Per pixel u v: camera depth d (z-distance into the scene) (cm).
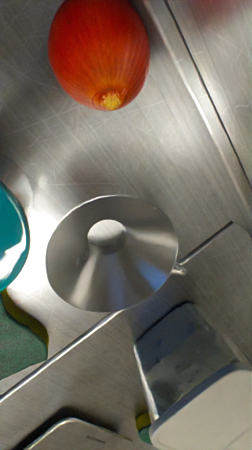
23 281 27.9
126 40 15.2
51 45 16.0
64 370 35.2
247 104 15.7
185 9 14.7
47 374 34.7
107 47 14.9
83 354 34.9
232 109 17.5
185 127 24.0
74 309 31.3
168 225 22.9
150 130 24.8
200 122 20.4
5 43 19.2
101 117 23.2
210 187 29.3
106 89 15.9
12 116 21.3
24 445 39.7
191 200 29.3
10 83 20.3
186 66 17.7
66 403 38.2
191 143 25.5
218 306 38.2
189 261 33.0
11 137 21.9
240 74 14.5
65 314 31.3
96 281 25.6
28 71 20.3
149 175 26.7
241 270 36.3
